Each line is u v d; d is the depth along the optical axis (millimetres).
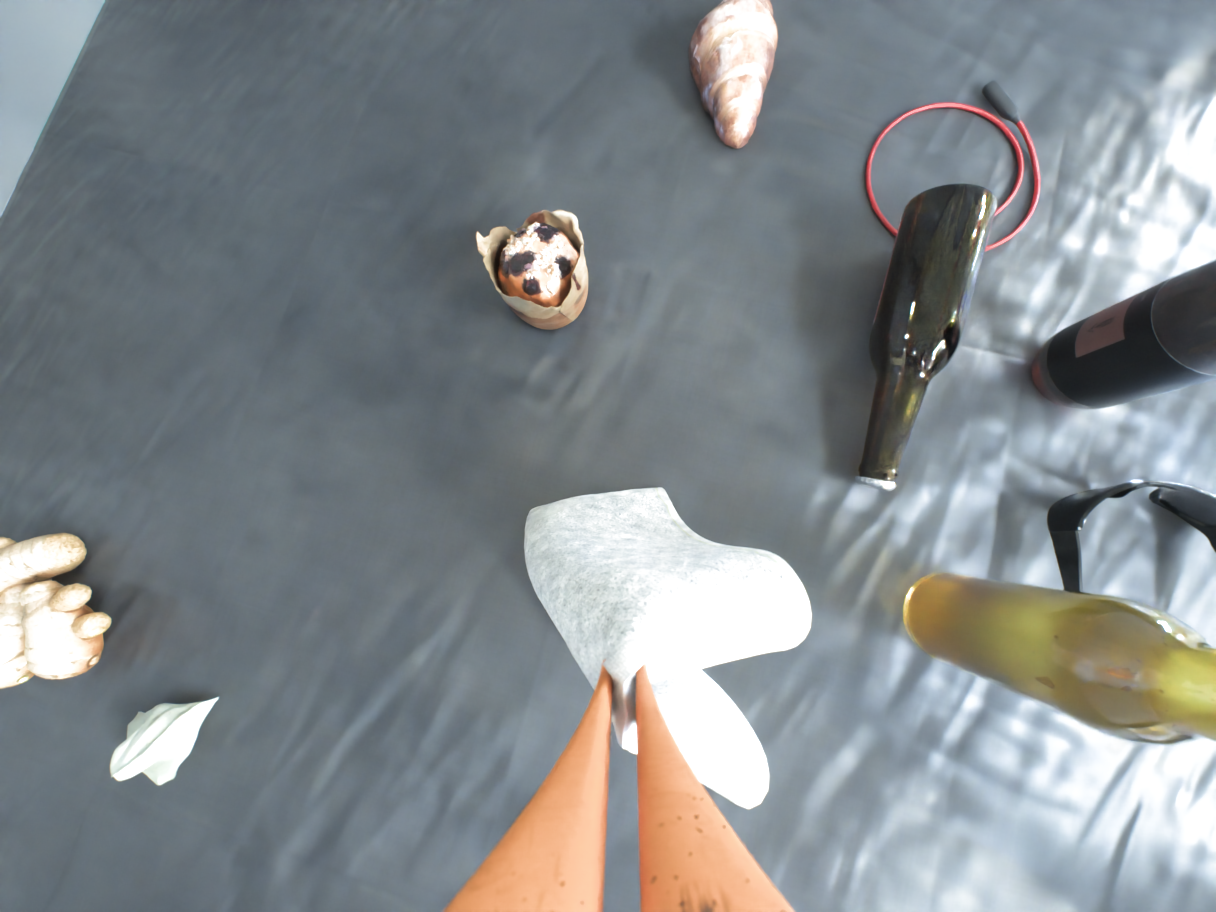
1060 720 343
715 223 415
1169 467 364
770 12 393
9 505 415
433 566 386
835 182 414
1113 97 411
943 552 364
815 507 375
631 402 396
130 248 446
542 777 357
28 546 375
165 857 365
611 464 389
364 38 466
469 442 399
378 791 363
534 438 396
